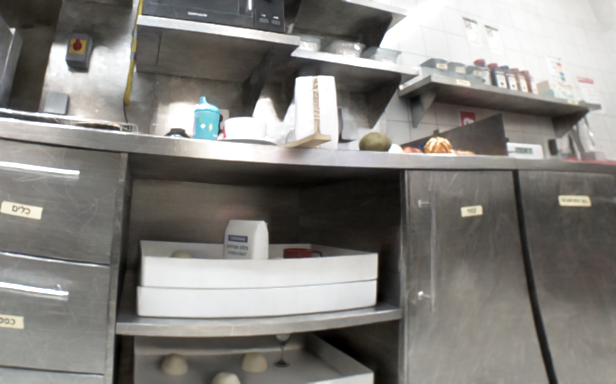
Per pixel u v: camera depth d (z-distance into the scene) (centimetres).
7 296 61.9
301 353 103.9
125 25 161.3
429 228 82.6
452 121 178.6
